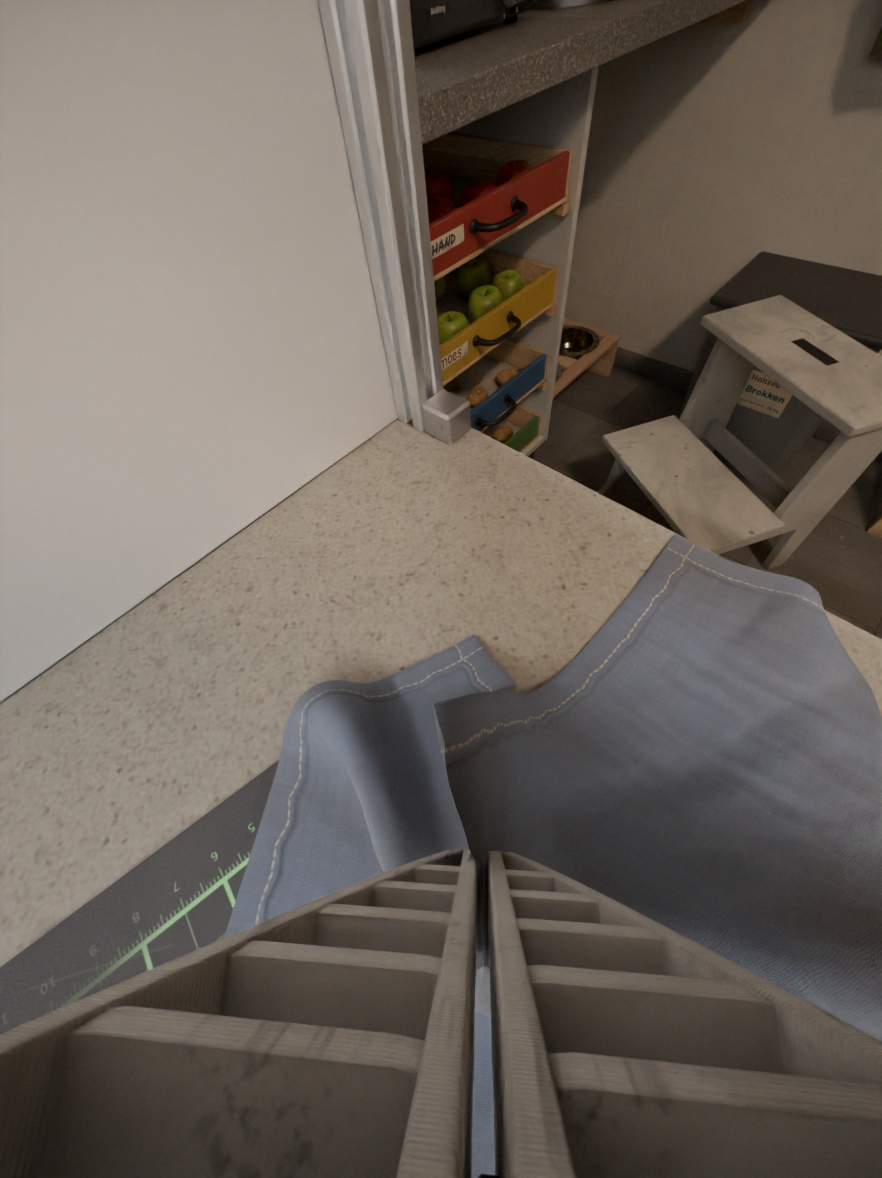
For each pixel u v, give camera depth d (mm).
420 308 203
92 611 186
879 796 123
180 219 138
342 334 200
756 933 89
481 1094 106
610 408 1571
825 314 1003
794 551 1189
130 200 128
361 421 236
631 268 1452
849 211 1058
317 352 196
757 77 1021
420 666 168
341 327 198
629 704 154
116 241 130
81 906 138
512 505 212
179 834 145
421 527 209
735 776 132
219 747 162
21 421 137
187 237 142
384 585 193
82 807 155
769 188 1122
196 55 122
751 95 1044
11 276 119
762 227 1178
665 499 1003
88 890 141
